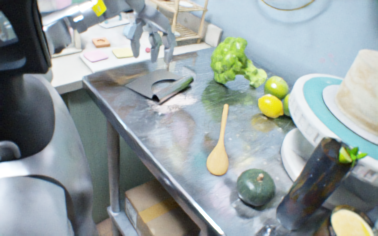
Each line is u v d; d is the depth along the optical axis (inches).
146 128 22.57
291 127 26.37
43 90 11.30
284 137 24.85
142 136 21.72
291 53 33.87
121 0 21.46
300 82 20.49
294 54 33.58
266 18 35.05
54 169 8.83
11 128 8.64
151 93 26.16
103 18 21.15
